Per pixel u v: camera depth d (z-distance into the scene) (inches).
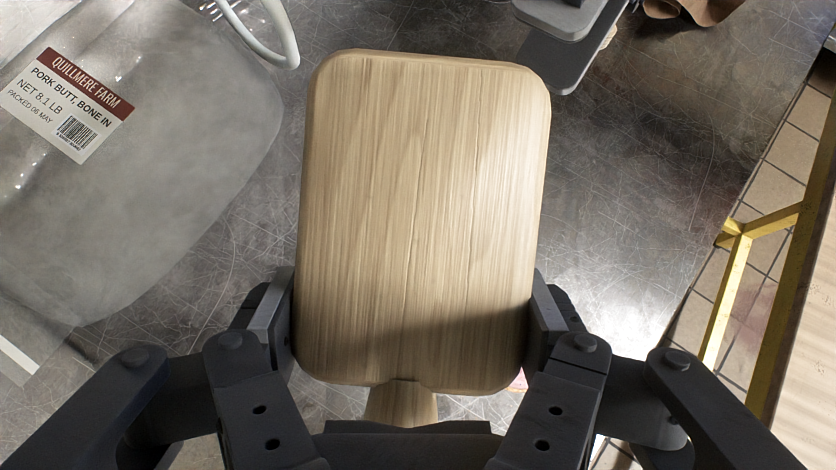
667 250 20.20
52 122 14.56
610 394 4.47
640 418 4.45
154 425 4.37
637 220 20.45
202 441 17.63
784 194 59.89
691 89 22.09
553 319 5.10
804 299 19.70
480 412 18.32
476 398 18.43
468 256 5.35
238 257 19.29
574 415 3.54
